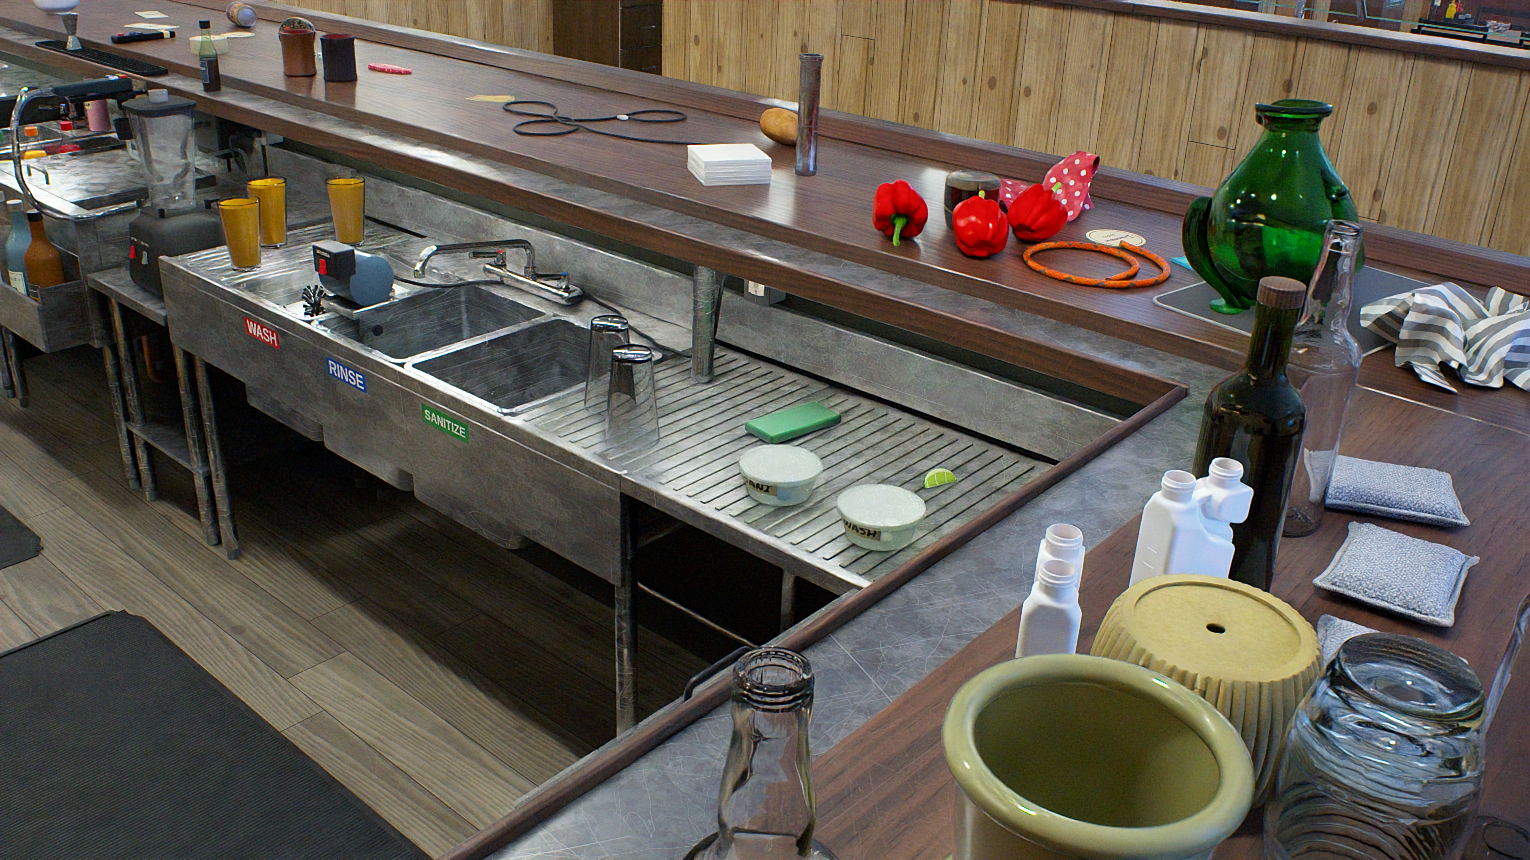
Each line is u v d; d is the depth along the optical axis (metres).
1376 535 1.128
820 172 2.356
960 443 2.072
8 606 2.856
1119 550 1.135
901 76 4.216
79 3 4.186
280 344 2.500
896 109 4.262
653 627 2.876
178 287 2.735
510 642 2.821
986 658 0.978
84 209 3.074
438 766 2.439
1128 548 1.139
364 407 2.354
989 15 3.934
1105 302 1.751
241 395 3.435
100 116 3.815
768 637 2.629
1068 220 2.103
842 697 0.973
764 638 2.638
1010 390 2.026
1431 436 1.387
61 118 3.875
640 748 0.901
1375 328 1.612
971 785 0.628
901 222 1.955
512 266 2.678
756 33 4.553
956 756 0.644
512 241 2.561
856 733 0.890
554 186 2.305
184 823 2.259
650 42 8.131
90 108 3.797
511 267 2.672
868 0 4.205
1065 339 1.694
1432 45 3.112
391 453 2.338
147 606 2.884
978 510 1.867
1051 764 0.742
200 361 2.859
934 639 1.049
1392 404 1.465
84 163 3.488
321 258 2.417
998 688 0.702
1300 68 3.377
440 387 2.175
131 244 2.937
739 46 4.622
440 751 2.479
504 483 2.123
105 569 3.016
